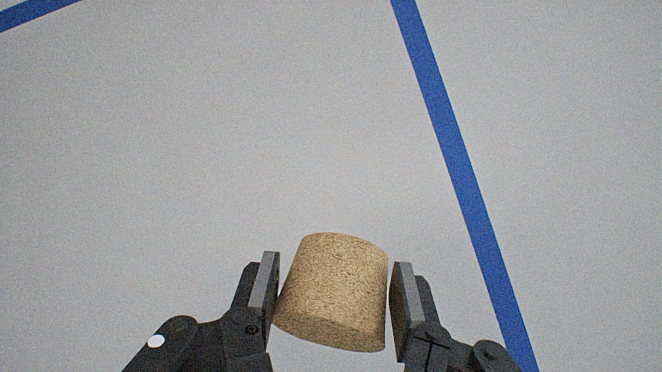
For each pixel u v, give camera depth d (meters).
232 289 0.459
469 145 0.442
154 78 0.470
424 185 0.445
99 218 0.472
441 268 0.442
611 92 0.431
